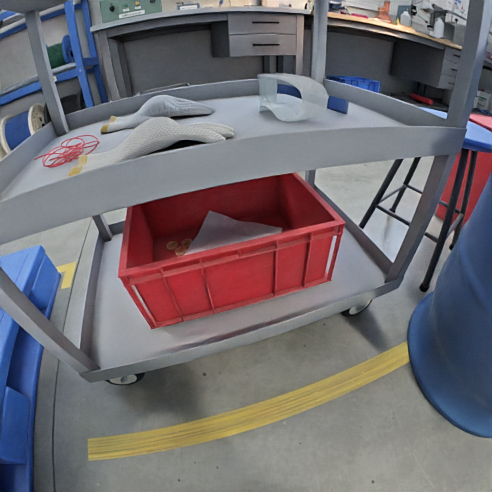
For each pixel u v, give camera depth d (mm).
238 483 374
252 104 509
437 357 465
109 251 666
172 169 214
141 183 212
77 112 476
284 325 465
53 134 451
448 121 305
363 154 272
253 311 521
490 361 308
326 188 1142
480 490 287
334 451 412
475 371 338
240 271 465
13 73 1291
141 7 1040
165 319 489
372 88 1925
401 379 511
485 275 323
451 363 405
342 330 621
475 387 344
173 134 278
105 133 422
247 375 544
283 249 464
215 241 663
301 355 577
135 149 268
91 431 426
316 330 625
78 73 1230
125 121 430
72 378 513
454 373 404
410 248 459
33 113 1363
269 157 239
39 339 288
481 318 326
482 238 339
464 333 364
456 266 417
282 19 1246
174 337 476
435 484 326
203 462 403
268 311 520
